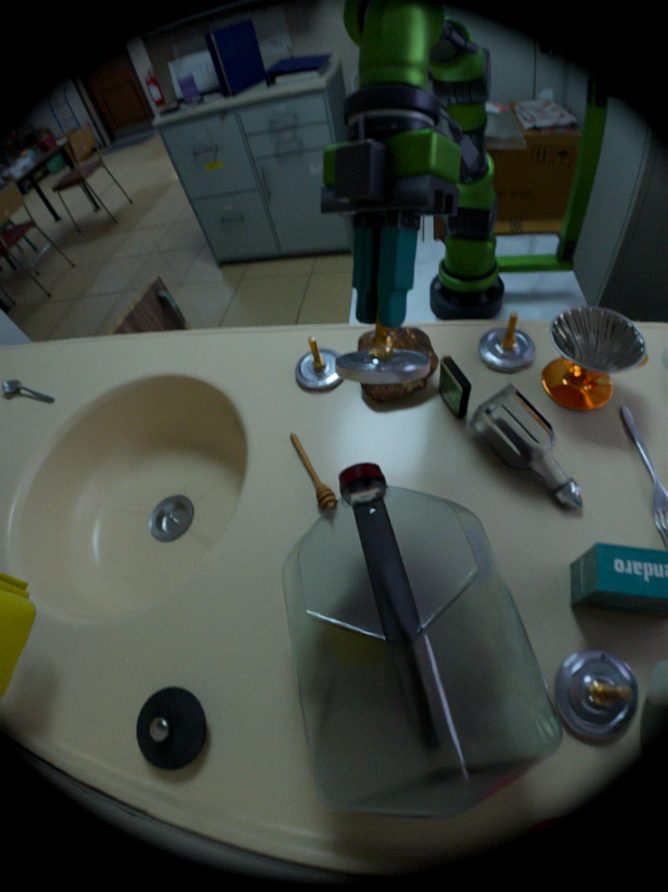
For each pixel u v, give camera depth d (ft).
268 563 1.509
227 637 1.381
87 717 1.287
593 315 1.562
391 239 0.907
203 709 1.207
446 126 5.536
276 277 7.649
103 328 7.898
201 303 7.647
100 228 11.181
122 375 2.316
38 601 1.619
